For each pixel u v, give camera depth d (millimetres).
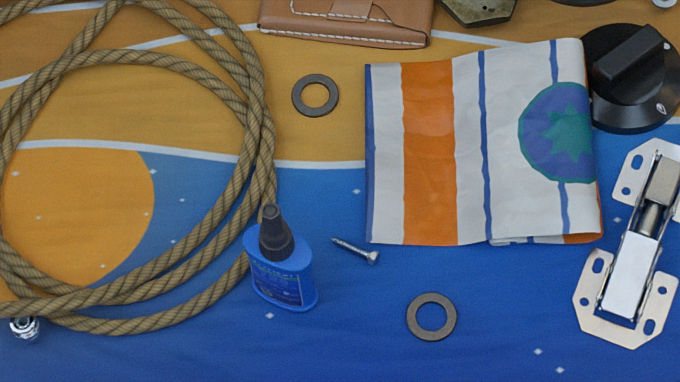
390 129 1049
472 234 1021
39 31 1106
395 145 1045
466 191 1034
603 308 993
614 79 1031
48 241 1040
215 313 1014
